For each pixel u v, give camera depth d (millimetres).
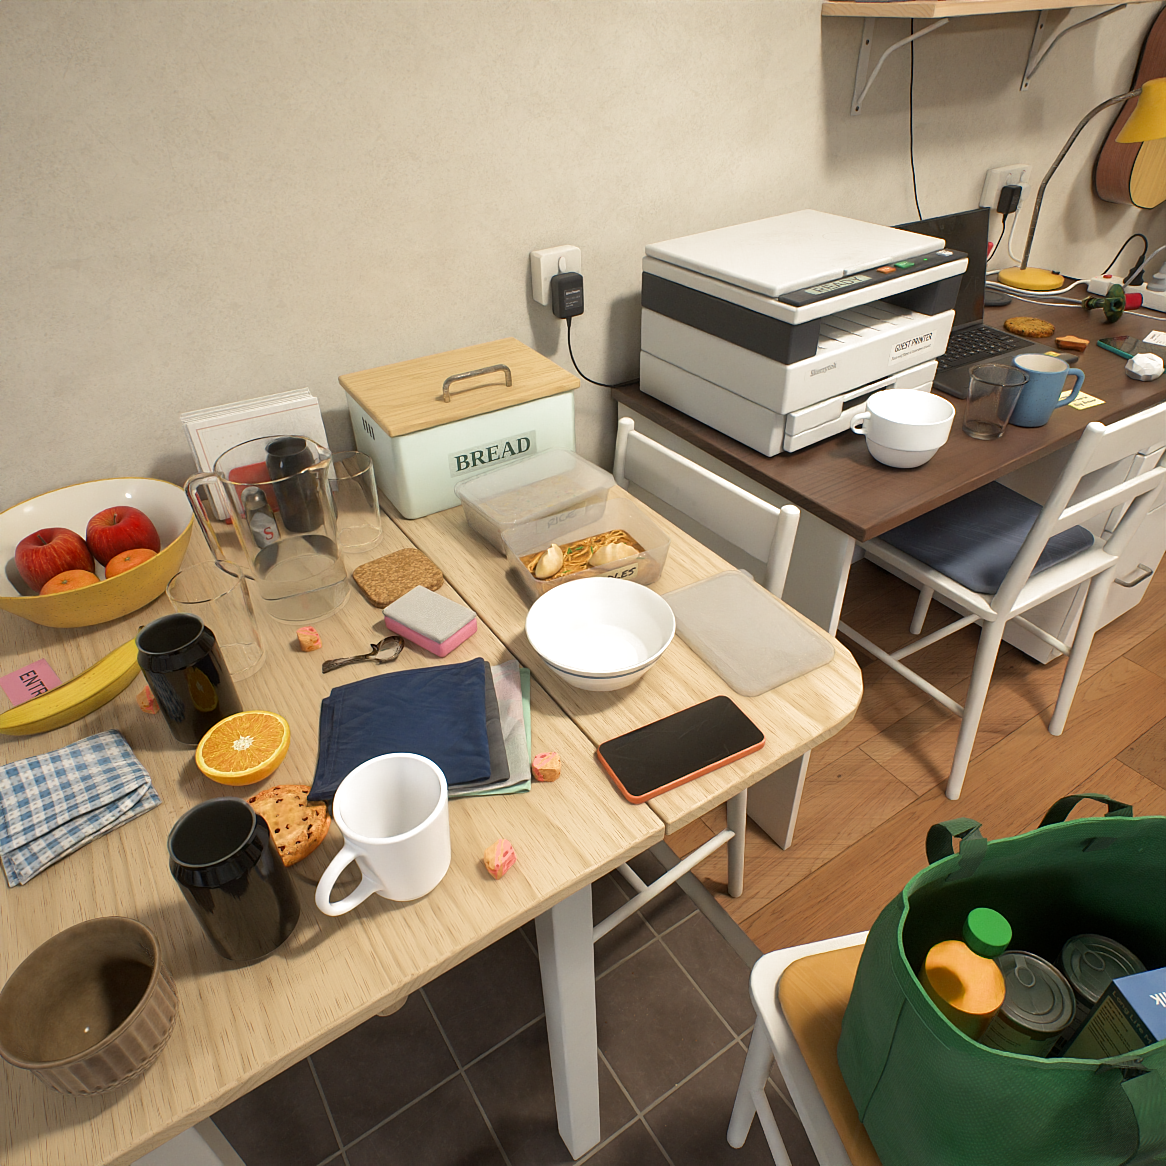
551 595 850
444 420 1021
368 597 941
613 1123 1170
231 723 744
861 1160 729
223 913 553
